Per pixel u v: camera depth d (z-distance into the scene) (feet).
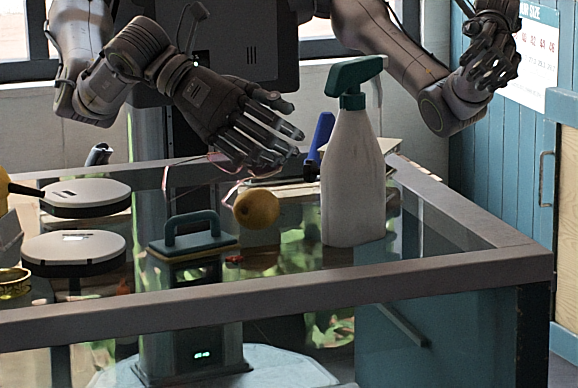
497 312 6.308
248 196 6.353
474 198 14.270
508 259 6.002
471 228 6.420
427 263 5.954
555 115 11.400
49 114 13.381
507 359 6.257
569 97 11.183
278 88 9.345
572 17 11.931
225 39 9.102
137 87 8.952
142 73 6.510
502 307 6.251
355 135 6.092
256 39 9.189
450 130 8.529
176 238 6.190
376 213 6.221
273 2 9.172
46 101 13.340
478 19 7.161
